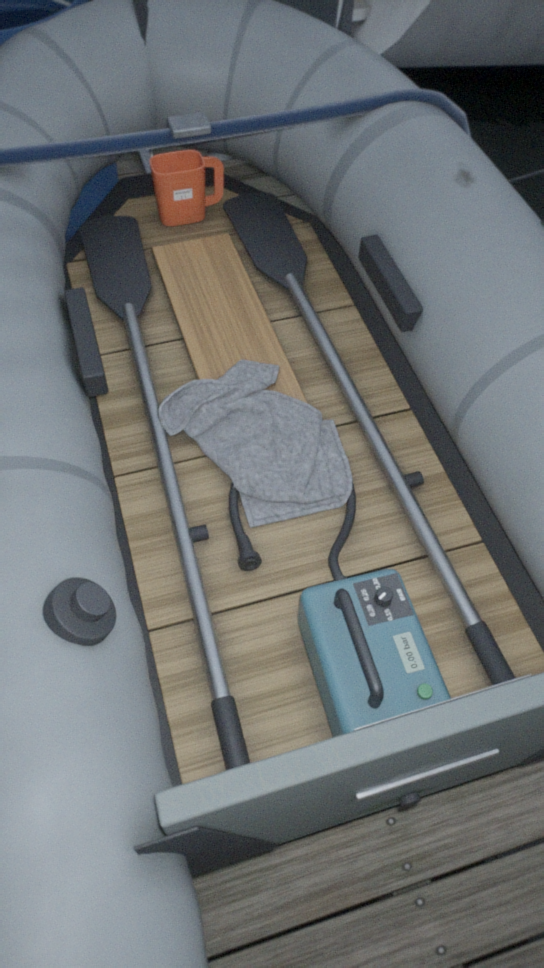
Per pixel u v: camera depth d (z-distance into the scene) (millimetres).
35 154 1438
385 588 1116
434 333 1344
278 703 1156
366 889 1338
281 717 1143
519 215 1376
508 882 1349
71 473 1092
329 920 1309
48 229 1496
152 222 1864
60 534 1003
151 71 1710
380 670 1061
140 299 1667
